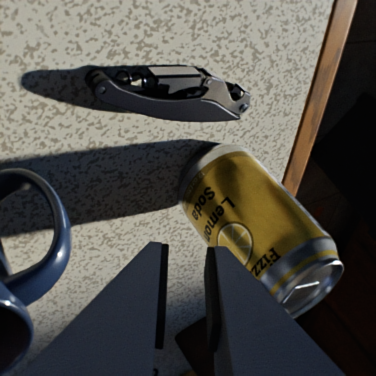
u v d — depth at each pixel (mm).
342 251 2571
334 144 1795
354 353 2526
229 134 351
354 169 1712
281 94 350
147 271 118
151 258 125
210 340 109
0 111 244
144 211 359
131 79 261
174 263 427
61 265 216
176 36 271
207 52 290
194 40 279
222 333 104
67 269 358
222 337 103
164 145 324
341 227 2492
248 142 368
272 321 102
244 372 85
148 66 275
